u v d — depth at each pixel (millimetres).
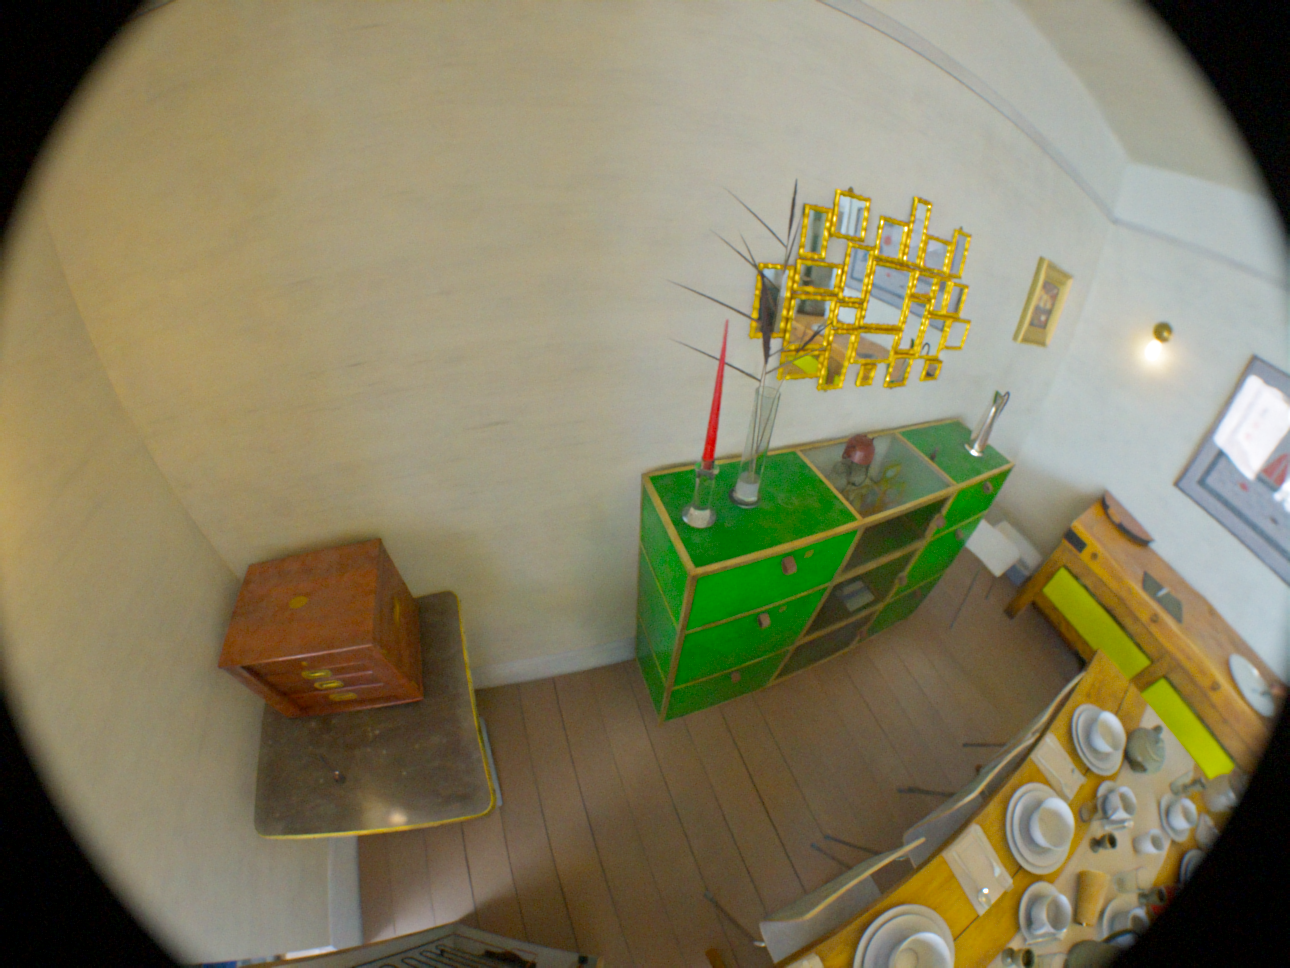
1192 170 589
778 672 1533
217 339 551
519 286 758
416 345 753
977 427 1252
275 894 474
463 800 687
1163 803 374
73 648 273
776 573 971
